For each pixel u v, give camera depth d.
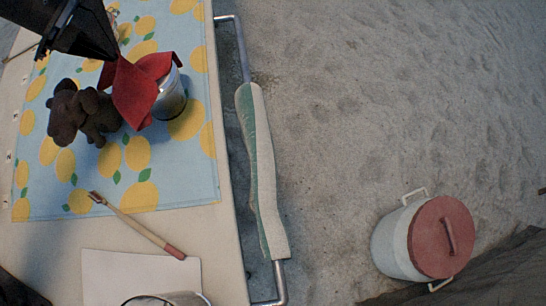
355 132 1.307
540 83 1.437
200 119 0.453
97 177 0.424
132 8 0.551
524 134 1.292
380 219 1.170
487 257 1.006
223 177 0.423
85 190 0.417
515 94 1.391
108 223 0.400
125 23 0.536
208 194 0.414
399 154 1.268
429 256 0.761
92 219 0.402
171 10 0.540
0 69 1.561
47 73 0.504
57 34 0.231
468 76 1.424
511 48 1.537
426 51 1.476
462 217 0.795
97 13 0.264
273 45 1.478
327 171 1.249
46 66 0.512
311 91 1.380
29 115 0.470
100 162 0.432
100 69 0.496
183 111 0.459
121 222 0.401
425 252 0.766
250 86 0.476
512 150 1.259
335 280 1.094
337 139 1.297
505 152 1.256
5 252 0.374
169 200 0.411
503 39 1.564
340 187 1.224
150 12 0.542
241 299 0.365
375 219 1.172
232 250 0.388
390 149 1.277
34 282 0.359
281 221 0.412
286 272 1.112
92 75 0.492
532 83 1.432
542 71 1.483
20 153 0.441
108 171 0.427
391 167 1.248
